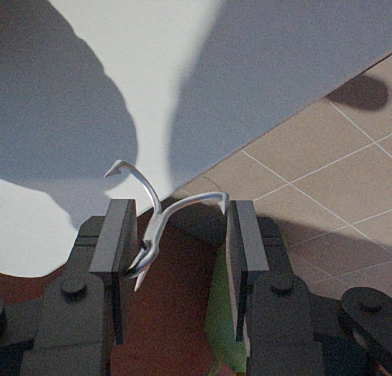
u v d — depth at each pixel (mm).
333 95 1197
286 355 77
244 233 121
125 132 232
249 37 177
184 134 228
